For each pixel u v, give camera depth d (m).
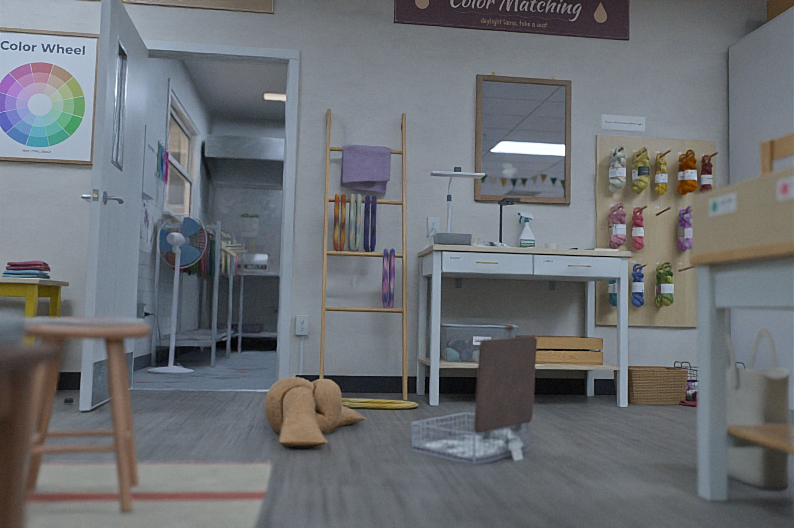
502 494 1.915
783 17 4.061
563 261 3.817
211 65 6.756
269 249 8.524
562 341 3.901
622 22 4.527
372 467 2.205
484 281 4.318
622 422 3.263
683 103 4.559
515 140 4.384
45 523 1.552
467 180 4.345
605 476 2.159
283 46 4.254
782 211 1.623
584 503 1.844
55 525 1.540
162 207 5.930
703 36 4.606
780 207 1.630
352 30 4.314
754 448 2.057
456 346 3.874
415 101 4.335
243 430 2.808
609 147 4.453
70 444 2.447
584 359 3.913
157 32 4.165
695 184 4.341
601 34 4.504
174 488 1.876
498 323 4.313
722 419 1.917
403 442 2.636
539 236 4.380
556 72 4.463
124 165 3.649
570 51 4.484
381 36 4.334
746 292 1.792
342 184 4.181
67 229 4.030
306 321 4.126
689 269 4.469
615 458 2.436
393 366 4.215
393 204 4.117
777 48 4.105
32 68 4.053
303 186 4.216
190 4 4.187
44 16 4.089
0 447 0.995
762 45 4.246
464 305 4.293
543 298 4.359
